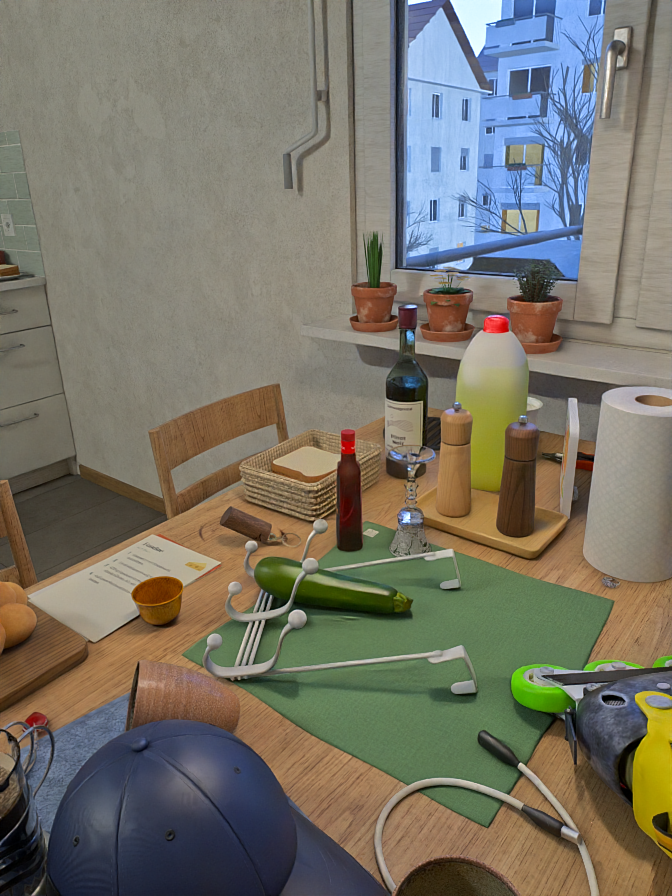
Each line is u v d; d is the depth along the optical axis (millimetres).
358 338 1574
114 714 675
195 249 2104
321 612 830
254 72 1747
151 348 2417
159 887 409
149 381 2490
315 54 1577
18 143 2545
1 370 2687
